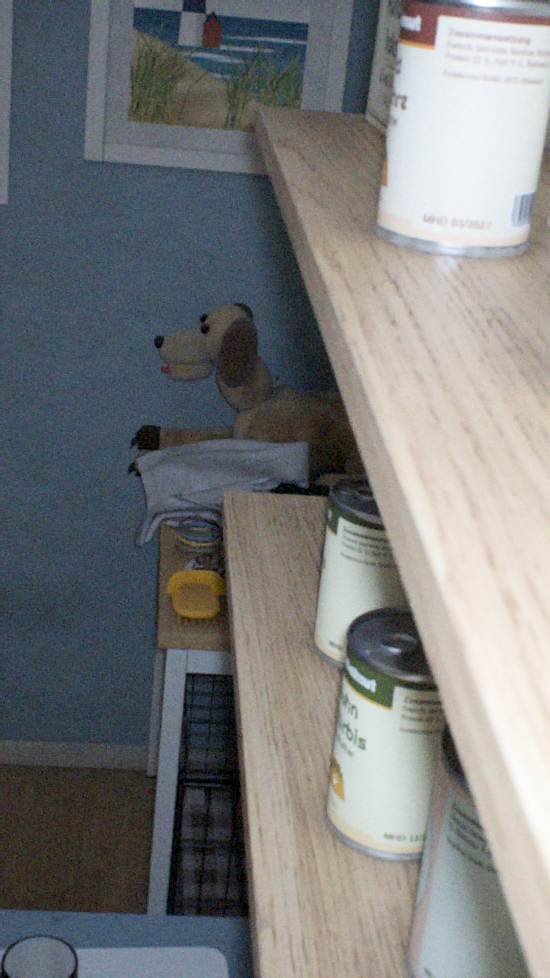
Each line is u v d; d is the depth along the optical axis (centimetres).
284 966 65.1
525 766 25.2
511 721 26.6
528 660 28.9
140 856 281.6
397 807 72.0
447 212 63.2
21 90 256.0
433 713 70.0
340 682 89.7
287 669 90.6
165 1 250.8
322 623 91.8
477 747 27.8
